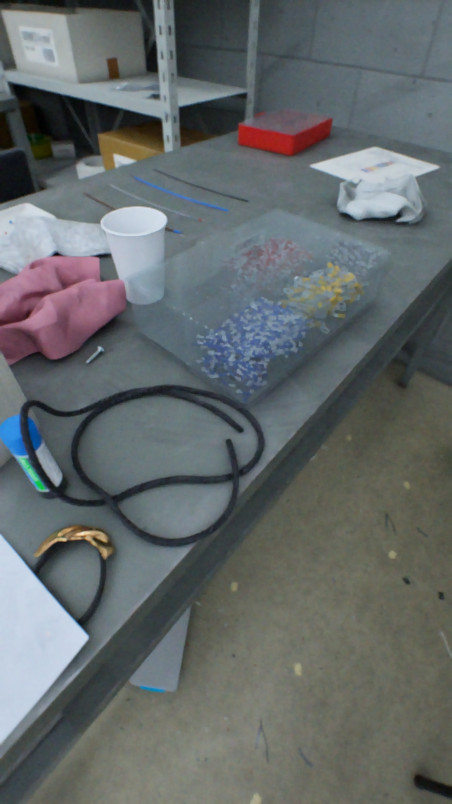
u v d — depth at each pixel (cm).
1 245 65.1
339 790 82.3
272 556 116.5
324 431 67.0
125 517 33.6
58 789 81.3
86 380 46.1
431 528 123.4
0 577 30.7
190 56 157.9
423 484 134.2
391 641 101.9
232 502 35.3
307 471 136.7
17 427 29.5
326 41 125.1
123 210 52.7
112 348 50.1
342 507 127.7
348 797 81.6
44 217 66.1
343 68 126.4
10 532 33.5
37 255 61.4
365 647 100.9
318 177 94.7
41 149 196.3
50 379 46.1
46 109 213.3
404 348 171.3
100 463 38.4
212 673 96.4
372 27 115.4
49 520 34.3
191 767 84.4
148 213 53.3
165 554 32.6
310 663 98.3
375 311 57.0
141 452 39.4
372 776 83.9
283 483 60.0
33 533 33.5
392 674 96.9
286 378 47.1
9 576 30.7
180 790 81.8
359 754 86.4
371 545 119.3
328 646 100.9
